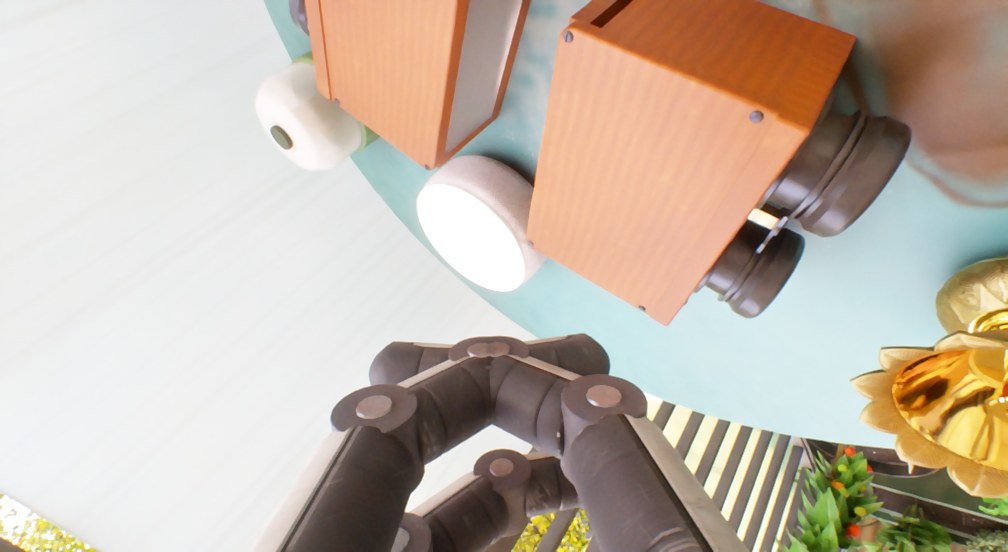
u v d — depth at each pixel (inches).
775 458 48.72
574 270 9.84
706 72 5.92
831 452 43.32
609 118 6.91
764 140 5.79
